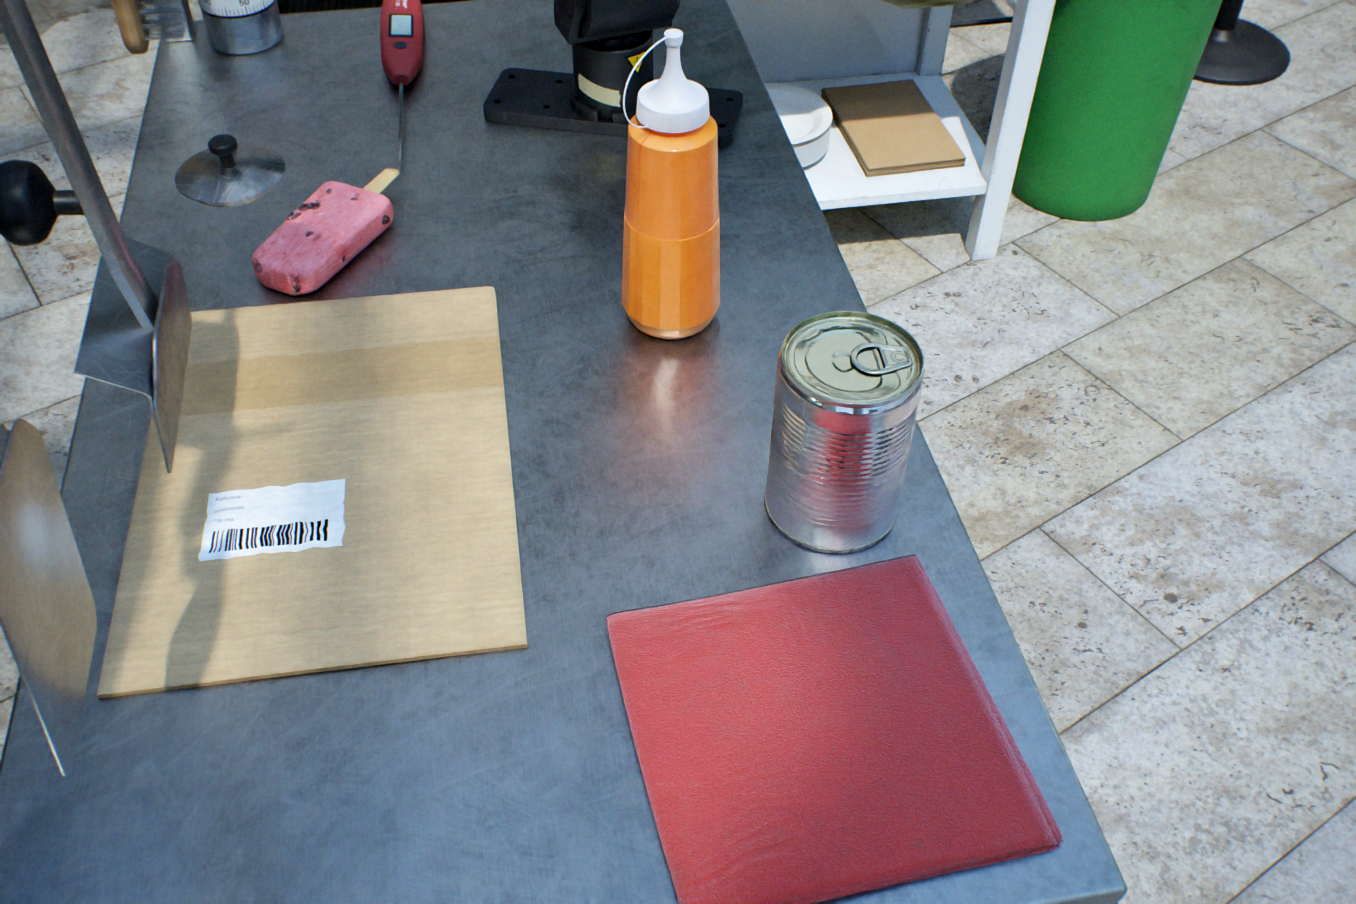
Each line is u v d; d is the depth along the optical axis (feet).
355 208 2.869
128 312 2.145
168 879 1.823
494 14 3.705
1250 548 6.002
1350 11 9.904
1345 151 8.471
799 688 2.039
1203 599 5.783
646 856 1.855
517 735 1.996
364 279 2.814
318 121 3.280
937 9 7.761
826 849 1.843
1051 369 6.891
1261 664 5.533
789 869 1.821
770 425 2.497
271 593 2.175
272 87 3.399
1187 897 4.779
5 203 1.916
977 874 1.840
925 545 2.281
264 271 2.741
